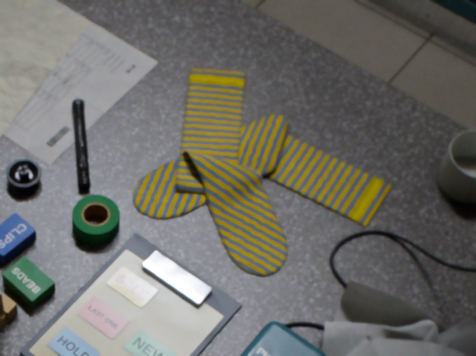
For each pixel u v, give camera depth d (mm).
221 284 1084
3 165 1161
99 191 1143
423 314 1028
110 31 1257
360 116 1190
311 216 1124
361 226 1117
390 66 2428
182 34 1253
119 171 1156
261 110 1196
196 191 1134
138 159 1163
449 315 1064
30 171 1144
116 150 1170
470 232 1112
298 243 1108
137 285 1079
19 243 1091
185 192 1137
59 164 1161
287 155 1160
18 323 1064
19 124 1188
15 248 1091
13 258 1102
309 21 2499
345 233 1113
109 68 1227
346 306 1054
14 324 1063
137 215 1127
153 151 1169
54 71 1226
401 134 1177
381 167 1155
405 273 1088
